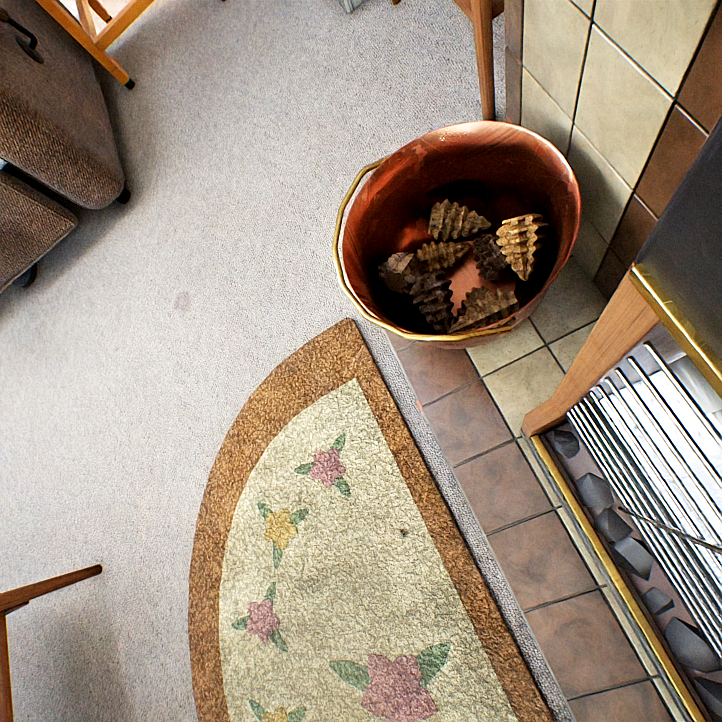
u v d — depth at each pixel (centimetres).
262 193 91.9
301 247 84.5
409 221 60.2
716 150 6.5
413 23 84.4
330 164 85.8
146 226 105.8
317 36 94.8
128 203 110.8
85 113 99.3
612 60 32.0
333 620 65.9
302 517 71.4
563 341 57.4
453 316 60.8
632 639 48.1
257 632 70.4
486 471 58.0
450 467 60.3
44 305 117.1
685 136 29.2
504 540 55.4
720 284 7.9
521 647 56.0
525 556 54.1
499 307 50.3
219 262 93.0
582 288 57.7
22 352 116.8
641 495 24.3
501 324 42.1
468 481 58.7
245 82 101.6
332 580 67.2
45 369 110.9
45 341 113.5
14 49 86.3
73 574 83.2
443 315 54.5
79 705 84.0
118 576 86.6
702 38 24.5
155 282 100.2
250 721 68.0
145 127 114.6
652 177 34.6
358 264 52.9
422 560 62.3
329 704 63.6
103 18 130.2
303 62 94.9
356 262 52.5
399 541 64.2
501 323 42.1
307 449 73.7
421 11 84.2
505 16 43.0
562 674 50.1
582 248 54.6
